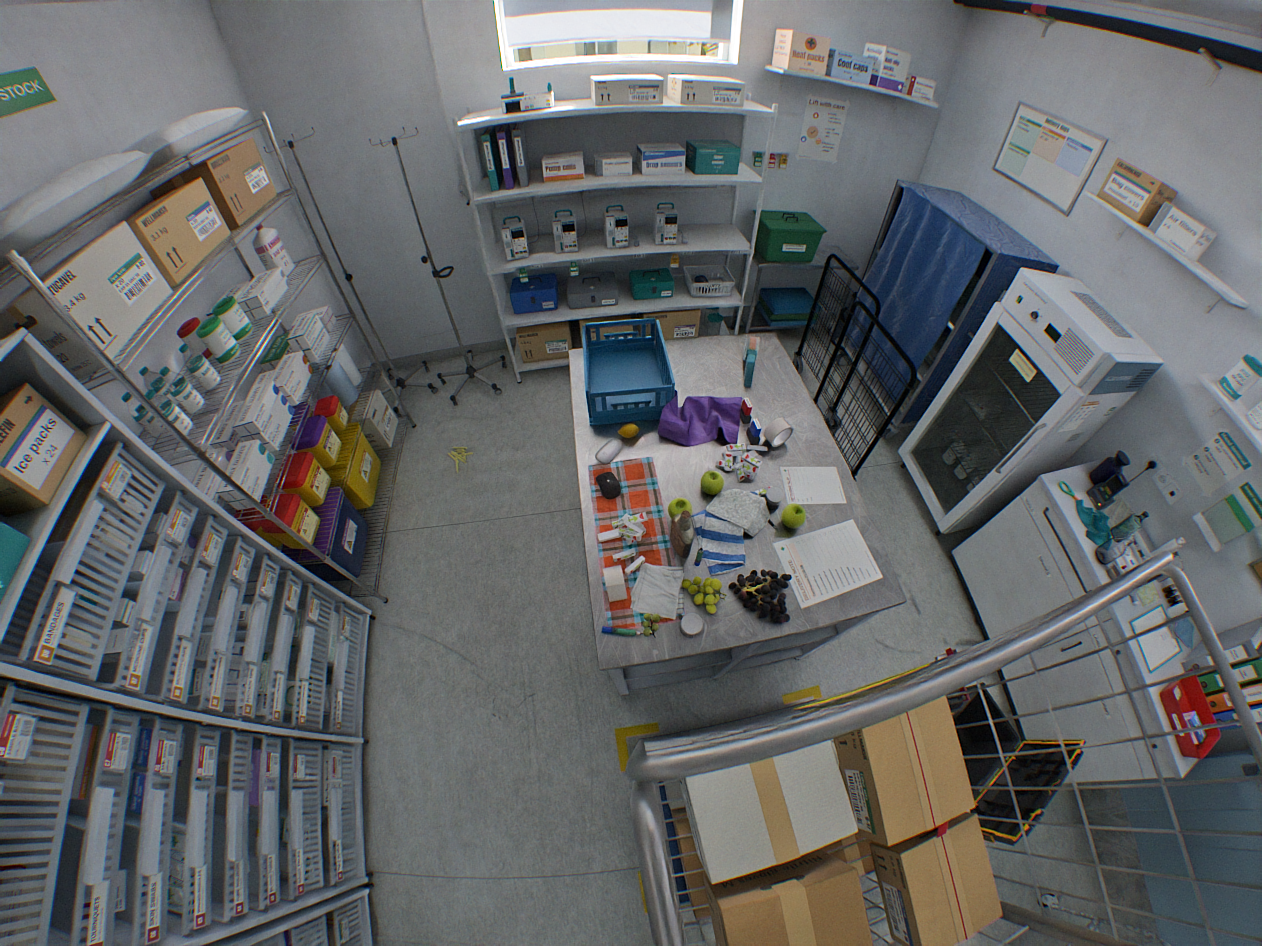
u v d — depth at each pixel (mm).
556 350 2854
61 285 458
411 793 1492
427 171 1990
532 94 1573
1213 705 749
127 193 790
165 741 621
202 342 1129
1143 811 917
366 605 2012
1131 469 1337
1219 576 889
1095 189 1191
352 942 971
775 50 1647
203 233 921
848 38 1602
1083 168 1204
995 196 1806
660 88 1593
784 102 1950
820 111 1994
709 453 1424
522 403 2861
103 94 566
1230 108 501
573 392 1588
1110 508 1334
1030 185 1542
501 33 1535
